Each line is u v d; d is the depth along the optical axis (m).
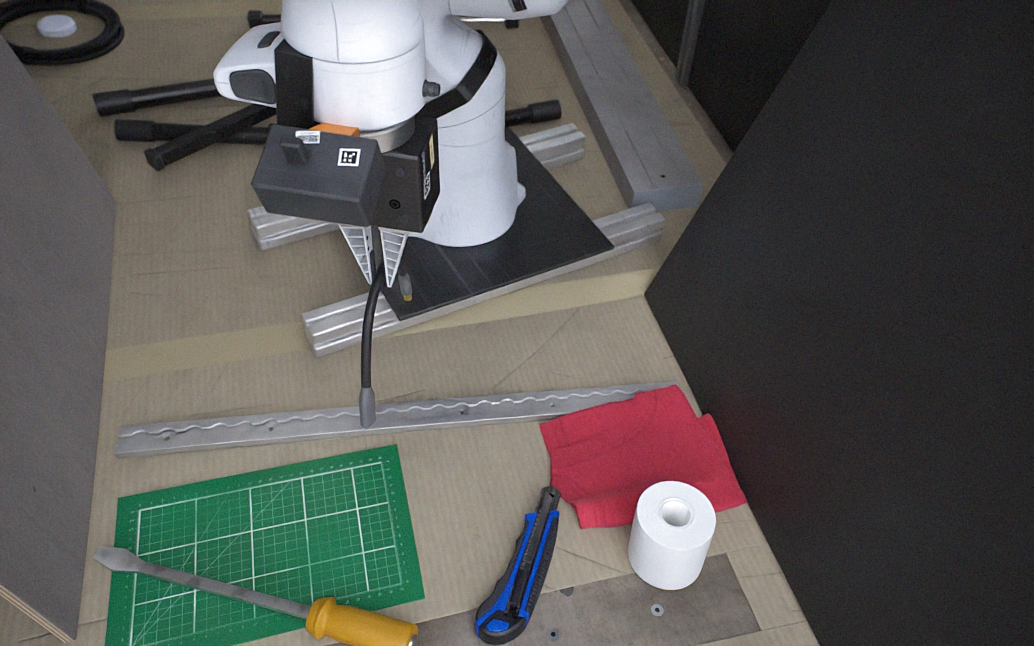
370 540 0.896
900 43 0.829
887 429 0.794
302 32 0.552
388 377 1.043
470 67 0.989
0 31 1.507
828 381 0.859
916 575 0.758
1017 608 0.684
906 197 0.802
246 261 1.168
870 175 0.840
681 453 0.975
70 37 1.509
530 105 1.394
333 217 0.560
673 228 1.250
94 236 1.124
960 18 0.777
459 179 1.078
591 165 1.344
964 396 0.733
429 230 1.131
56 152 1.093
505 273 1.105
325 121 0.586
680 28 1.500
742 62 1.310
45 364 0.906
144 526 0.900
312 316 1.050
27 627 0.833
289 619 0.839
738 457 0.960
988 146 0.739
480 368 1.058
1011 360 0.702
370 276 0.726
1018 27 0.730
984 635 0.704
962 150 0.759
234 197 1.255
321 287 1.141
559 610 0.859
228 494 0.927
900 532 0.774
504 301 1.137
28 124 1.044
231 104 1.408
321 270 1.162
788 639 0.848
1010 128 0.725
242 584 0.861
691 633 0.850
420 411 1.004
